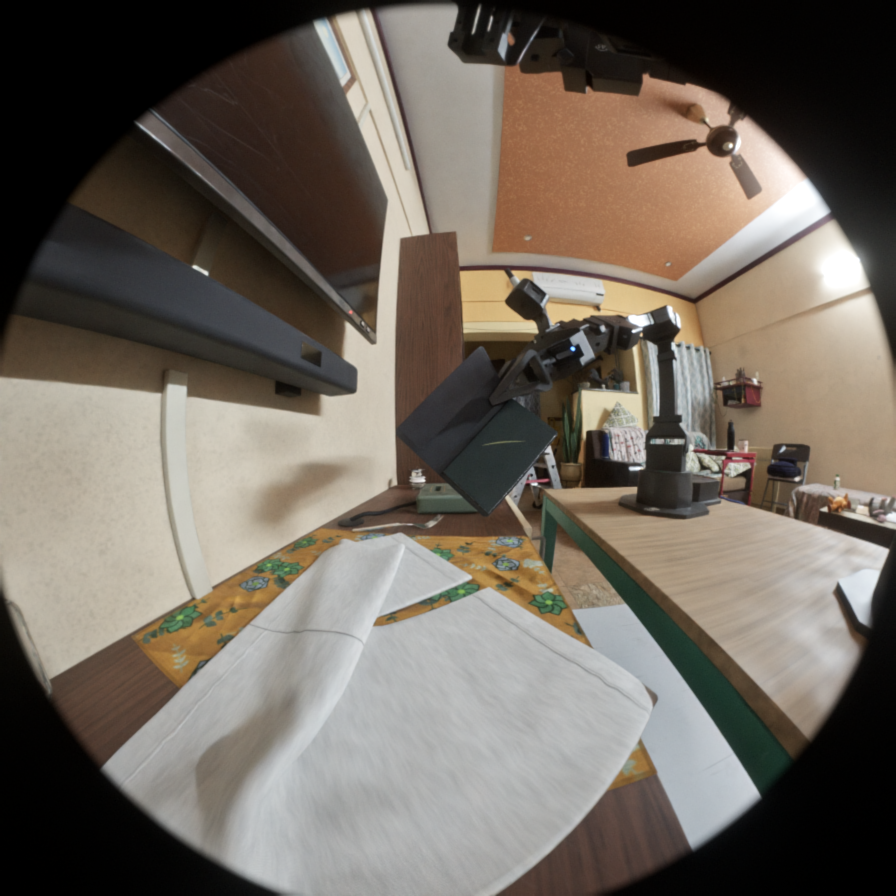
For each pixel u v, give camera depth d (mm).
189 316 113
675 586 155
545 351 254
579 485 2499
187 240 121
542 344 280
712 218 732
